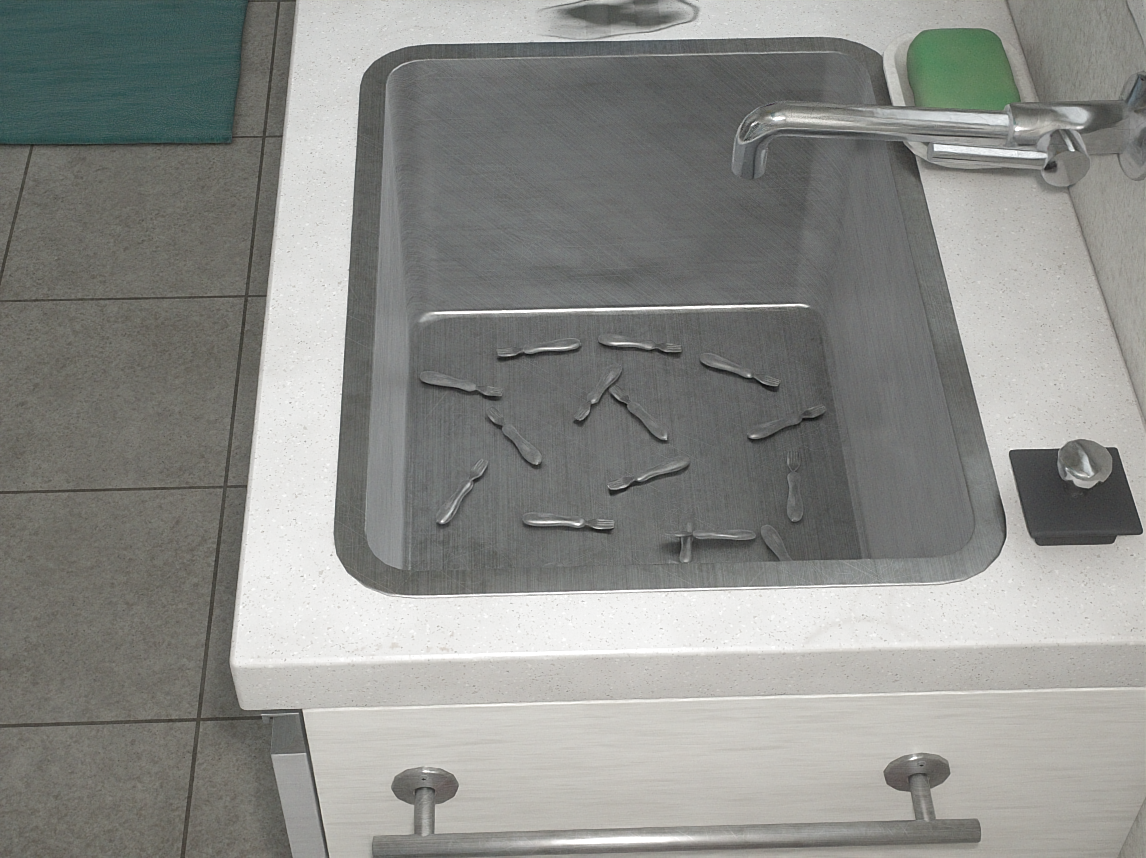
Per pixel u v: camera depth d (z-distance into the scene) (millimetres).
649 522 1181
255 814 1749
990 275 1017
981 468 921
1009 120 935
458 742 900
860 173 1169
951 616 863
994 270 1020
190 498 2007
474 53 1145
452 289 1291
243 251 2269
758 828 906
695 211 1244
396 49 1151
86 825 1742
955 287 1011
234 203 2328
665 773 929
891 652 854
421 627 858
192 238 2284
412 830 962
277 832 1737
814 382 1264
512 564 1158
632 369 1271
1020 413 949
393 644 851
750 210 1245
